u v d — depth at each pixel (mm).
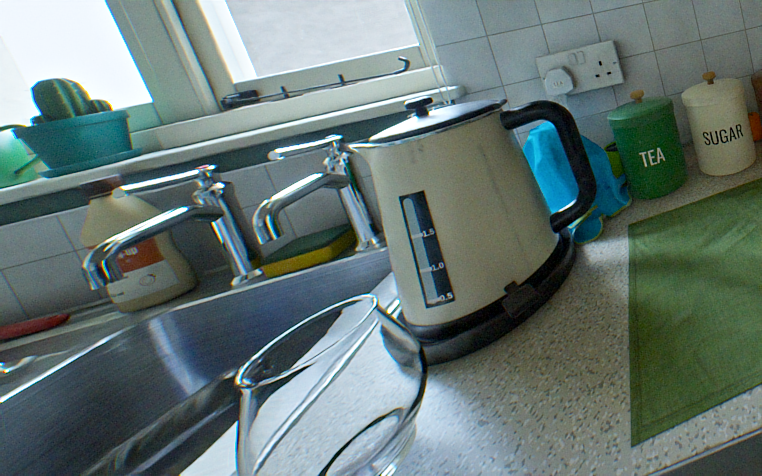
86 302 574
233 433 288
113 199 515
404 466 237
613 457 217
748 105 743
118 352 476
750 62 733
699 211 464
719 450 210
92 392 450
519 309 306
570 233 441
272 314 531
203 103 648
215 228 526
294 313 536
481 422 255
